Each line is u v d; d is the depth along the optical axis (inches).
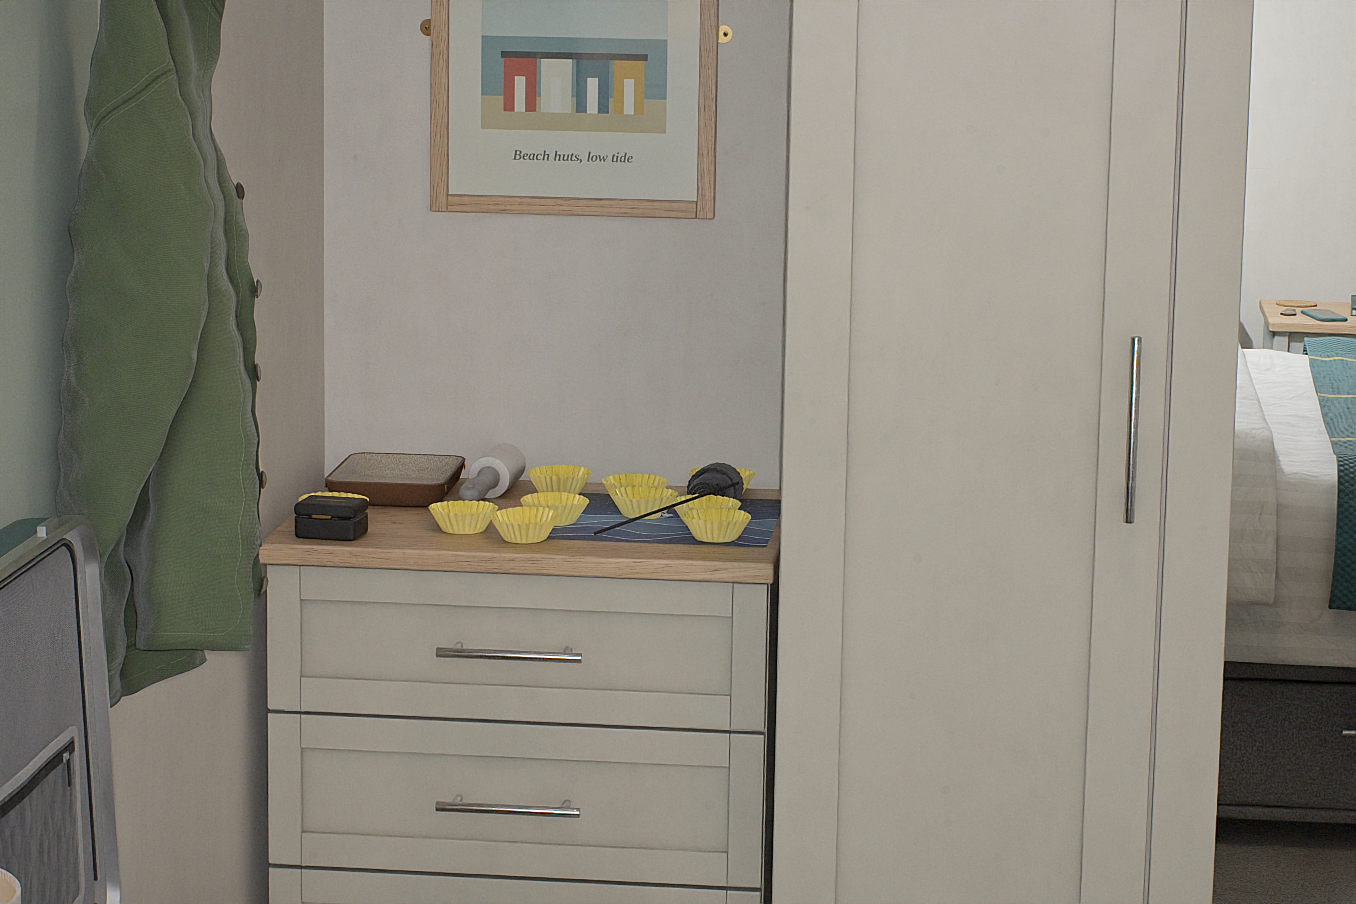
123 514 121.05
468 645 154.61
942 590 145.28
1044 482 143.96
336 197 169.60
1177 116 140.37
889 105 141.84
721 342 168.75
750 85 166.31
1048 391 143.24
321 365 170.49
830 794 147.12
